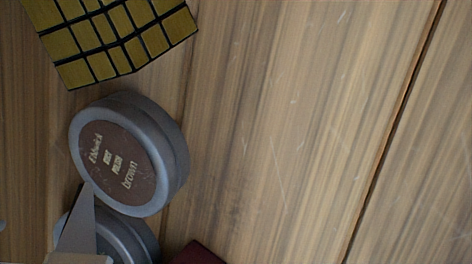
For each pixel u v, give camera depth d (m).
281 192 0.451
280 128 0.427
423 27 0.351
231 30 0.413
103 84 0.493
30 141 0.533
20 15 0.463
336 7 0.370
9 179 0.533
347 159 0.412
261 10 0.396
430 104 0.368
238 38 0.413
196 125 0.463
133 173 0.474
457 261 0.404
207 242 0.512
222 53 0.424
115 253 0.525
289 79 0.407
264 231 0.475
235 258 0.504
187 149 0.475
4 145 0.510
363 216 0.425
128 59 0.382
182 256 0.501
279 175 0.445
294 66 0.401
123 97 0.473
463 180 0.378
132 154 0.466
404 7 0.351
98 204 0.537
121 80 0.481
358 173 0.412
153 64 0.459
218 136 0.458
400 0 0.350
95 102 0.472
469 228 0.390
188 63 0.445
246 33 0.408
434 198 0.393
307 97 0.406
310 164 0.428
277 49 0.402
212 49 0.427
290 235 0.464
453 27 0.343
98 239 0.528
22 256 0.598
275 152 0.438
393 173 0.399
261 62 0.412
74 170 0.556
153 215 0.530
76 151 0.496
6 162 0.521
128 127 0.455
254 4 0.396
